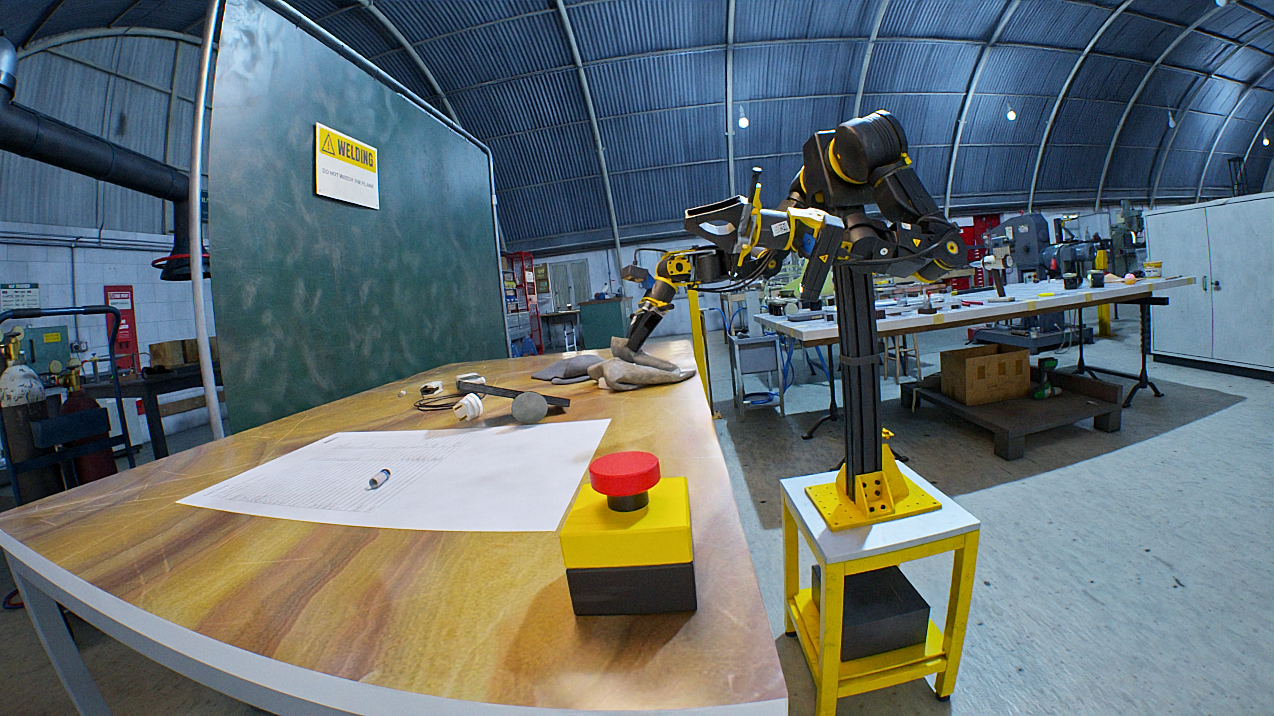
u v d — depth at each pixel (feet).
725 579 0.816
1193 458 3.984
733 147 28.089
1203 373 6.523
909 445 7.367
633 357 2.975
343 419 2.609
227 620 0.644
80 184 9.592
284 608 0.720
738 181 29.583
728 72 23.550
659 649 0.641
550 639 0.683
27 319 7.519
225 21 2.424
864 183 2.628
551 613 0.758
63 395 8.593
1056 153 27.046
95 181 10.225
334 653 0.610
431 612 0.758
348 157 4.055
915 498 2.753
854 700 2.643
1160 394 6.251
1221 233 5.929
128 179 4.202
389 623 0.714
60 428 2.956
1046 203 29.359
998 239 5.850
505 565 0.936
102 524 0.938
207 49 2.278
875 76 24.105
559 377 3.332
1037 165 27.258
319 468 1.652
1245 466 3.225
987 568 3.706
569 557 0.737
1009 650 2.610
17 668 1.570
